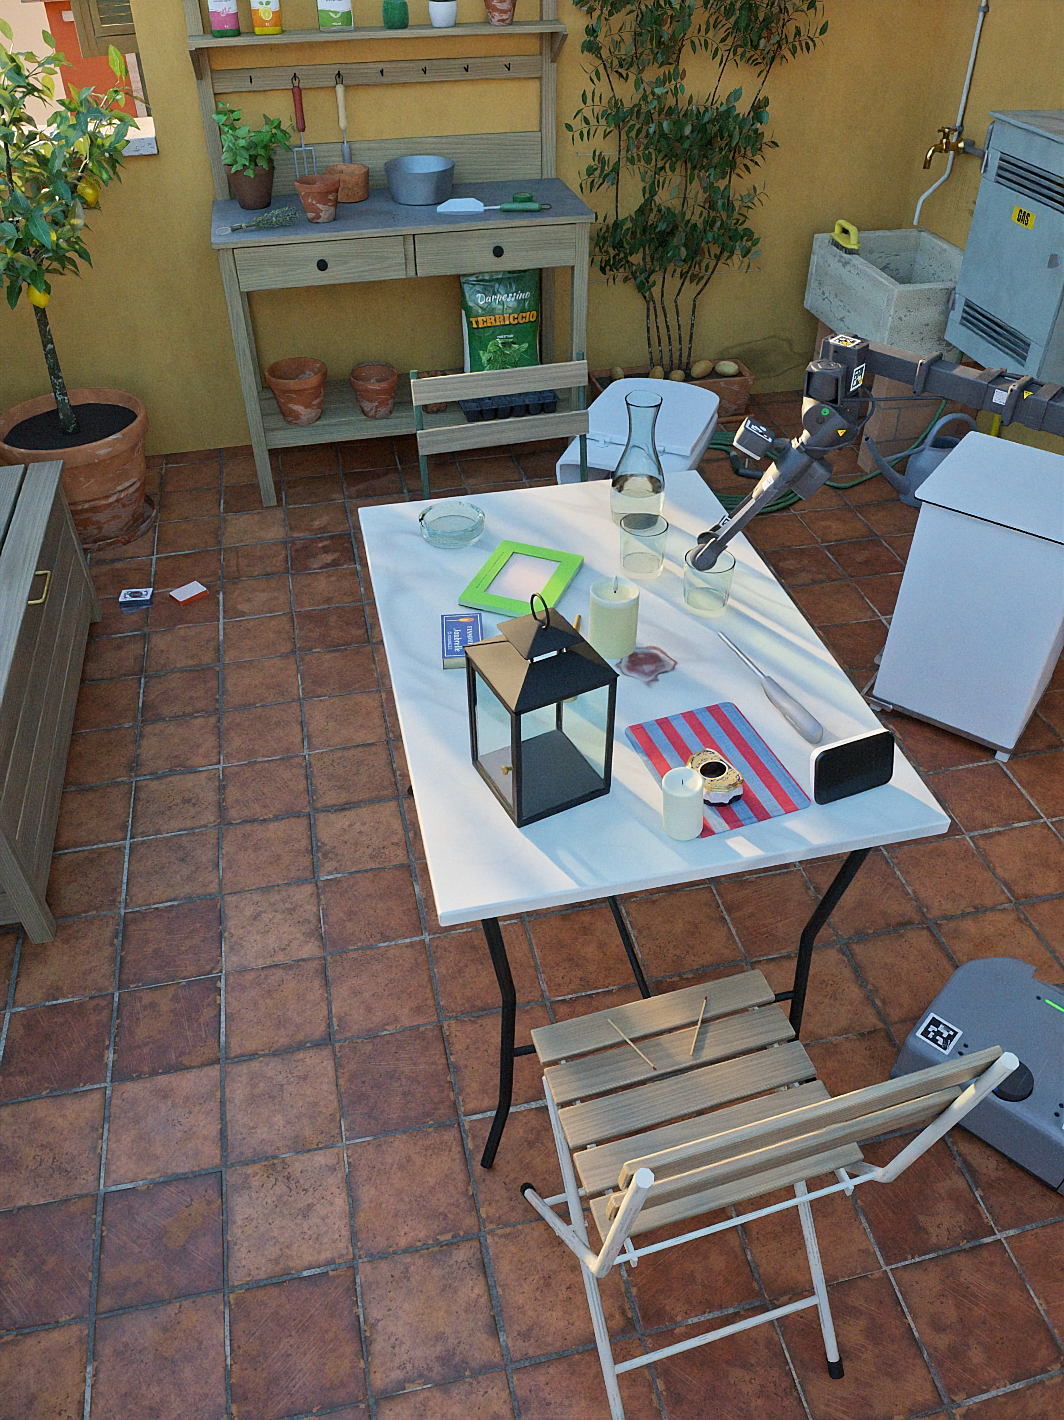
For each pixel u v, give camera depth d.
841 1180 1.310
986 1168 1.757
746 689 1.573
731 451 3.736
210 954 2.100
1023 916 2.170
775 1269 1.635
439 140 3.294
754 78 3.413
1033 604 2.271
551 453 3.768
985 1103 1.709
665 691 1.569
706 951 2.107
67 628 2.607
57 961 2.084
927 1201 1.715
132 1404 1.483
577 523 1.944
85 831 2.357
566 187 3.334
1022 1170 1.753
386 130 3.271
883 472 3.388
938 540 2.325
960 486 2.308
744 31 3.265
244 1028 1.971
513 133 3.330
